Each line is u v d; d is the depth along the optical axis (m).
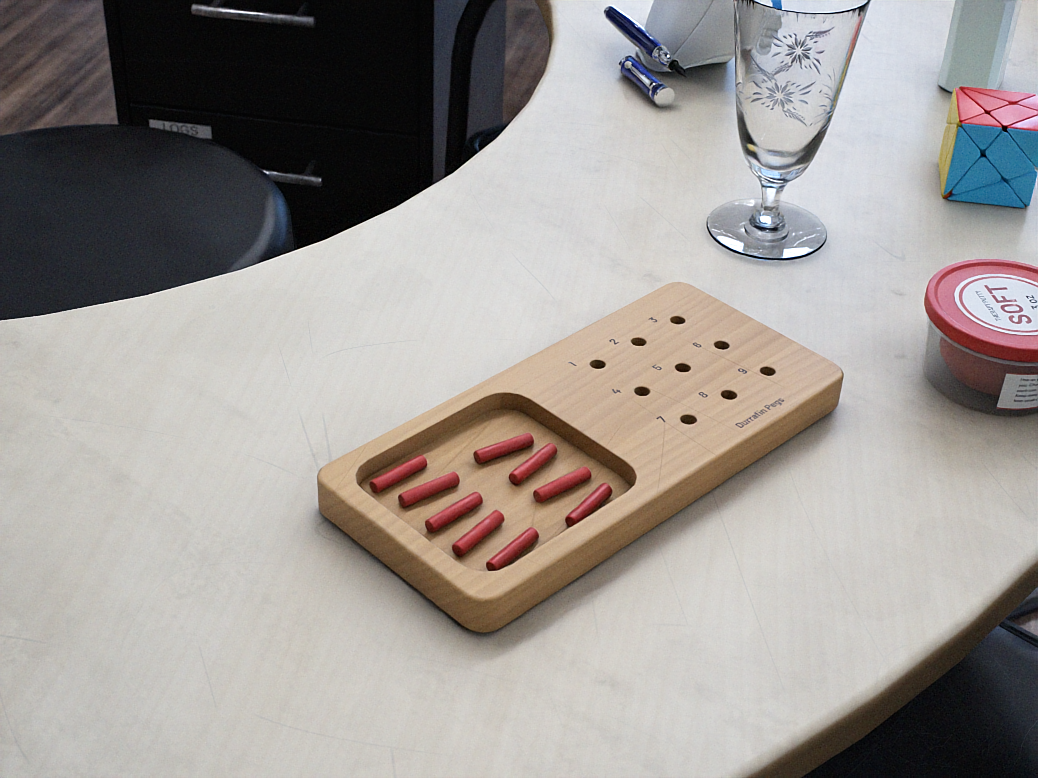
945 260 0.987
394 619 0.719
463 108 1.730
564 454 0.800
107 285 1.284
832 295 0.950
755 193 1.048
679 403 0.819
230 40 1.775
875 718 0.702
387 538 0.732
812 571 0.754
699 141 1.104
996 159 1.025
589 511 0.758
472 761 0.655
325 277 0.948
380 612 0.723
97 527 0.763
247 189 1.419
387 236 0.988
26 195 1.392
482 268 0.962
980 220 1.029
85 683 0.682
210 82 1.810
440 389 0.861
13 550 0.748
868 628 0.725
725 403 0.820
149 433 0.822
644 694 0.688
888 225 1.020
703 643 0.714
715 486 0.796
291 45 1.765
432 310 0.923
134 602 0.723
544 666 0.699
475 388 0.824
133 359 0.874
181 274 1.302
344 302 0.927
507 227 1.002
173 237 1.345
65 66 2.850
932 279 0.876
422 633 0.713
